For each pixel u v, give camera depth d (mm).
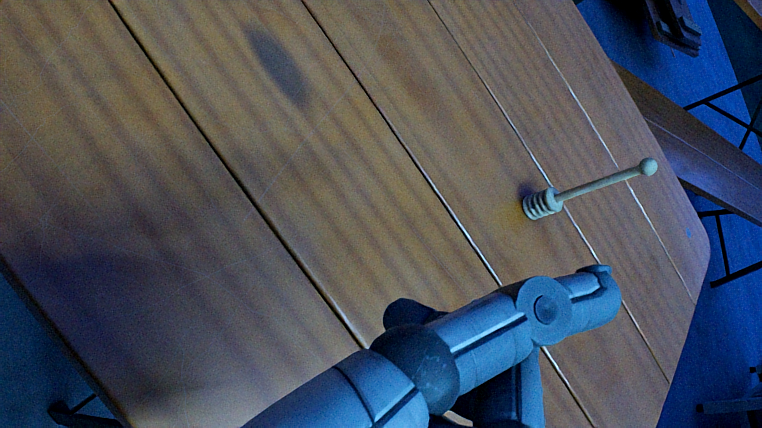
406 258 359
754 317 2660
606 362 458
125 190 265
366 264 339
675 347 537
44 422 828
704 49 3361
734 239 2751
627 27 2651
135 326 250
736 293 2583
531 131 484
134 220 264
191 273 274
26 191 237
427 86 419
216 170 298
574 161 513
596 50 612
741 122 2454
